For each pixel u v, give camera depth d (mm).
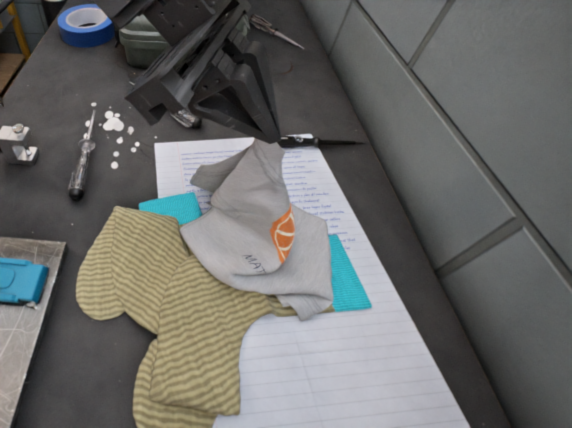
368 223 388
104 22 670
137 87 193
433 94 378
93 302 323
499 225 292
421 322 314
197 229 366
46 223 388
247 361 292
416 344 301
